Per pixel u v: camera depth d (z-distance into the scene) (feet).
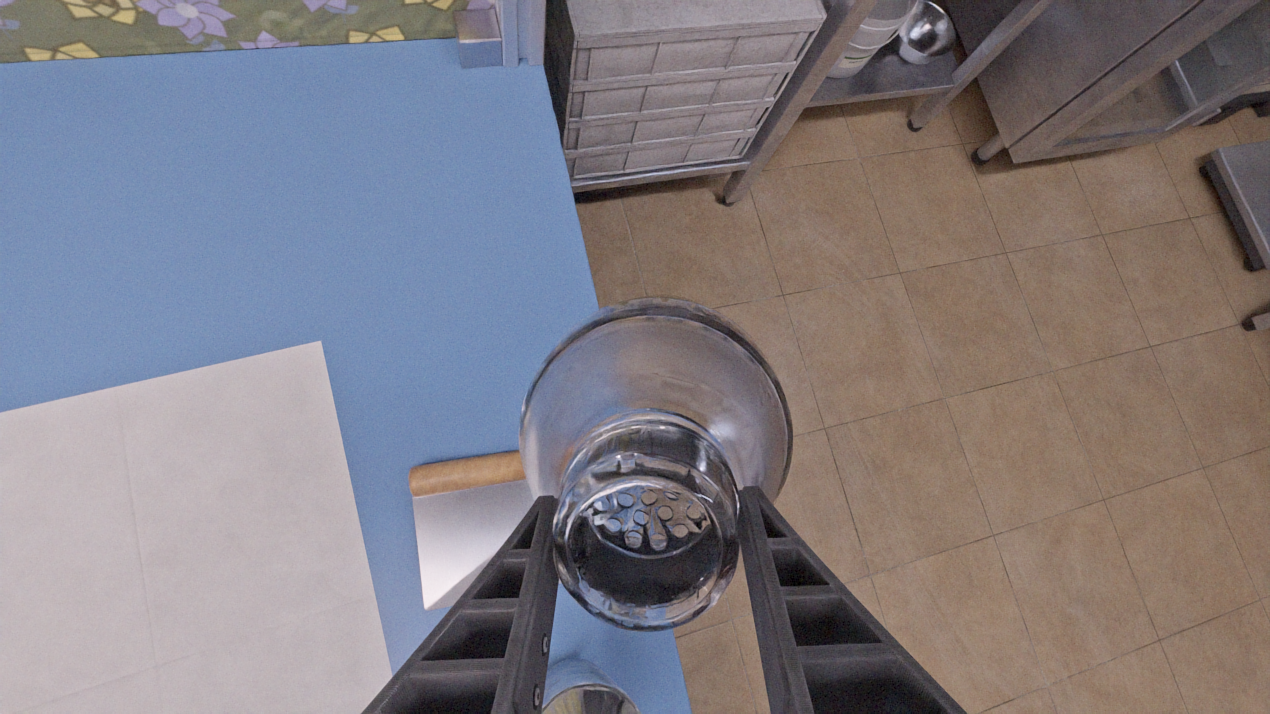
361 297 1.705
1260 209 5.677
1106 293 5.448
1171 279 5.630
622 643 1.608
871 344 4.875
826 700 0.366
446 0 1.822
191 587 1.460
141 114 1.717
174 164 1.700
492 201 1.848
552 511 0.485
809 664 0.349
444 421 1.663
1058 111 4.628
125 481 1.488
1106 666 4.567
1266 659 4.833
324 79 1.845
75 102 1.691
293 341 1.642
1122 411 5.165
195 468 1.523
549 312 1.795
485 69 1.956
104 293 1.585
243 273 1.662
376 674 1.486
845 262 5.021
